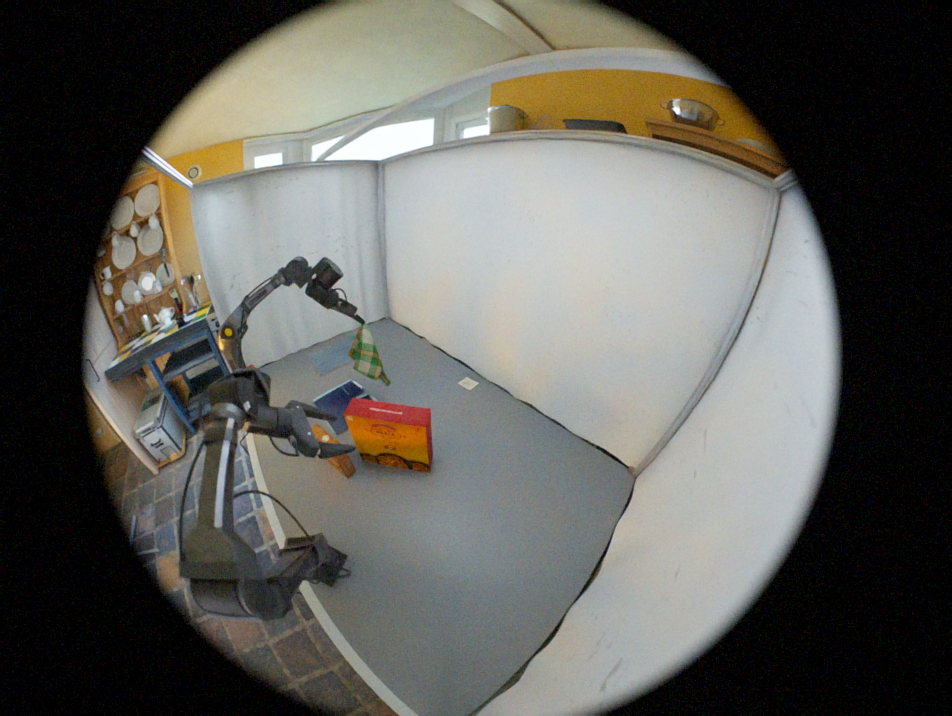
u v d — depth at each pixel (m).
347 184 0.939
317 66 0.650
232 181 0.562
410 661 0.262
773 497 0.094
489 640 0.312
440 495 0.622
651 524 0.356
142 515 0.599
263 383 0.352
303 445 0.373
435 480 0.660
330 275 0.559
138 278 0.865
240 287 0.800
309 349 1.159
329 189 0.894
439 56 0.807
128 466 0.795
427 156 0.798
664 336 0.504
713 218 0.309
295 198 0.803
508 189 0.645
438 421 0.847
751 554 0.081
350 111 1.317
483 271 0.855
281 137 1.306
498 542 0.516
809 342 0.105
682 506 0.286
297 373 0.996
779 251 0.187
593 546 0.486
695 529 0.209
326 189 0.884
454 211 0.827
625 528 0.461
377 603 0.367
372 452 0.653
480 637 0.319
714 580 0.104
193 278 1.246
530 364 0.857
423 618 0.351
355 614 0.334
